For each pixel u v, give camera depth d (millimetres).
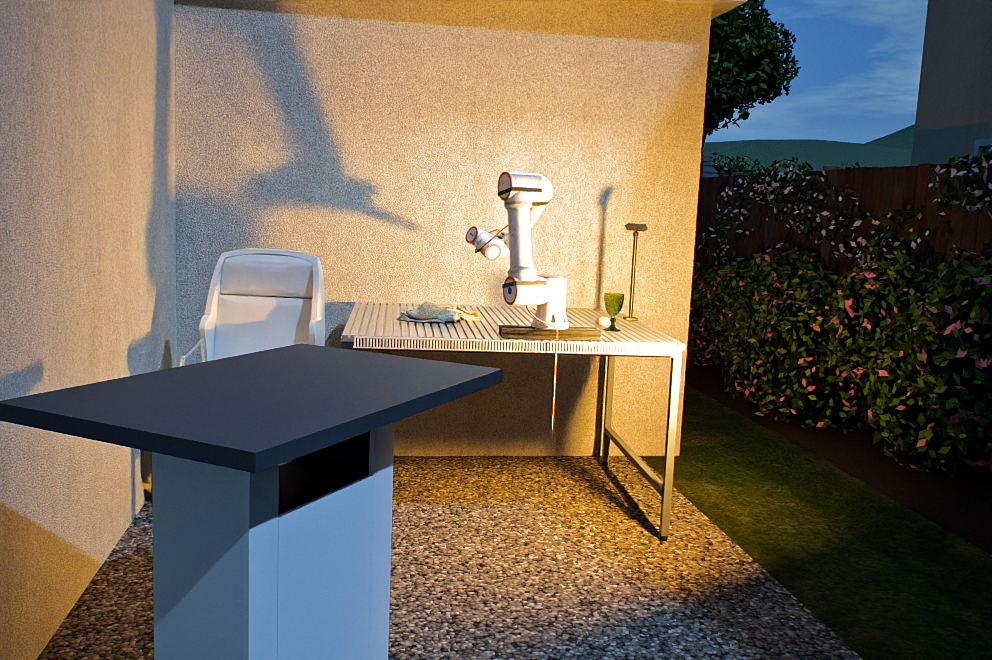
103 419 1862
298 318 4161
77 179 2998
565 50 4830
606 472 4872
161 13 4217
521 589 3341
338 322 4851
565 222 4963
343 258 4807
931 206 6179
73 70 2933
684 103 4970
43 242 2684
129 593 3170
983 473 5122
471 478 4662
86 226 3109
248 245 4722
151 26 4020
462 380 2433
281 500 2236
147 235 4025
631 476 4819
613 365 4923
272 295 4183
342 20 4634
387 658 2624
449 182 4835
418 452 5022
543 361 5058
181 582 2116
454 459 4994
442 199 4843
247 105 4622
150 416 1903
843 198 7295
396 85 4721
